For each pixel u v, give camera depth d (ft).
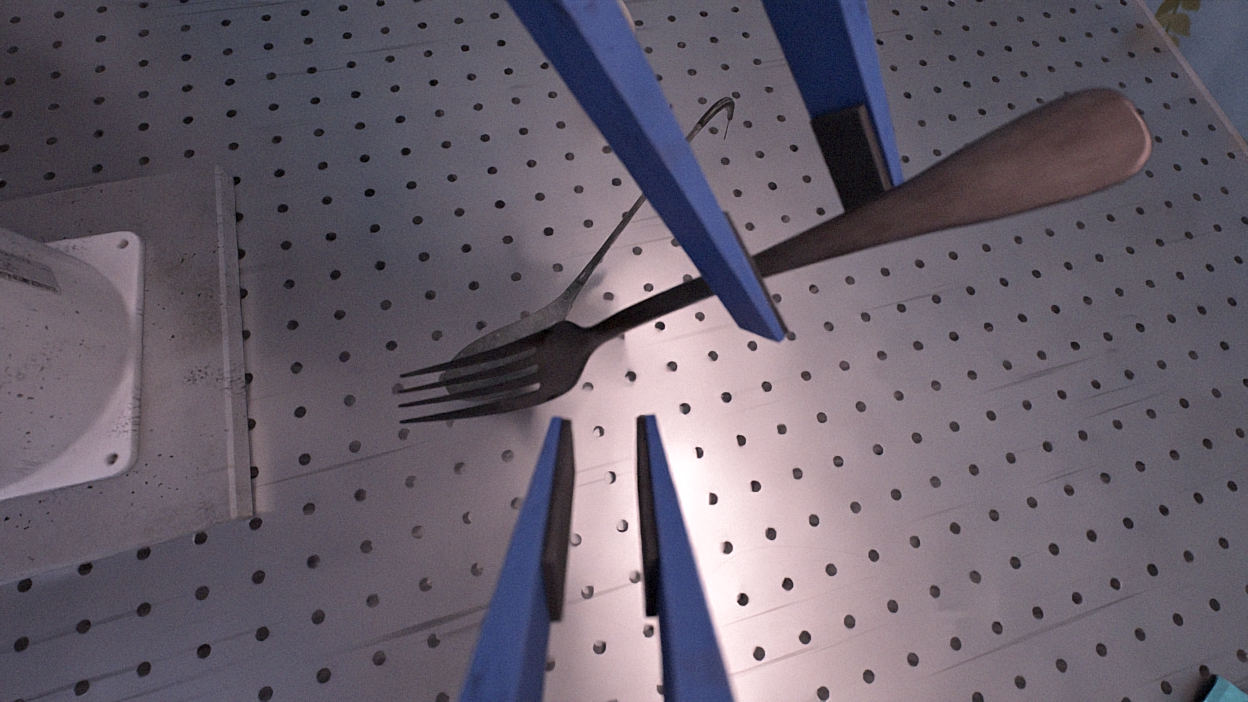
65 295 0.681
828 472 0.853
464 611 0.749
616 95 0.260
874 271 0.977
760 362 0.903
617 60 0.249
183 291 0.814
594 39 0.242
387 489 0.792
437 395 0.841
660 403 0.866
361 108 0.998
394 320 0.874
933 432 0.888
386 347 0.862
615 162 1.006
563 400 0.855
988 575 0.823
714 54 1.110
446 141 0.993
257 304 0.864
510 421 0.838
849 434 0.876
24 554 0.689
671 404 0.867
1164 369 0.962
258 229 0.905
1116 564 0.844
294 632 0.725
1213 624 0.827
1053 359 0.950
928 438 0.884
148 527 0.710
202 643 0.713
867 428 0.881
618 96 0.259
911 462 0.869
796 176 1.029
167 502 0.721
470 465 0.812
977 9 1.215
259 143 0.957
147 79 0.980
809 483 0.845
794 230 0.990
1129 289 1.009
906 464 0.868
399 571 0.759
